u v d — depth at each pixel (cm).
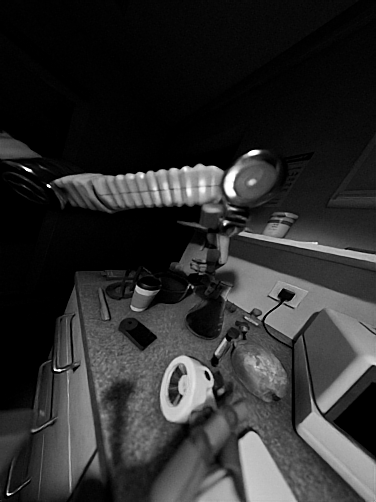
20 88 131.8
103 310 27.5
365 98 39.5
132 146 112.6
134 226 145.9
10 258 157.7
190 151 103.7
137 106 103.0
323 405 15.7
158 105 106.4
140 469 11.3
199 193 15.1
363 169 32.5
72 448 18.7
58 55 72.2
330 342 21.3
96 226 122.4
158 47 72.3
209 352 25.6
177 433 14.0
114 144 104.4
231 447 9.2
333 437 14.6
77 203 20.5
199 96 90.8
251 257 52.0
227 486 7.2
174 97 96.4
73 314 33.5
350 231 36.1
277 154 11.1
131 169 120.0
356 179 32.9
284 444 15.6
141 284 29.2
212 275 22.5
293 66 56.2
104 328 24.1
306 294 38.0
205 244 68.2
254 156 11.5
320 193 41.9
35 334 81.6
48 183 17.5
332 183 40.5
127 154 112.9
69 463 18.4
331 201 35.8
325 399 15.7
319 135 45.3
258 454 13.3
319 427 15.3
